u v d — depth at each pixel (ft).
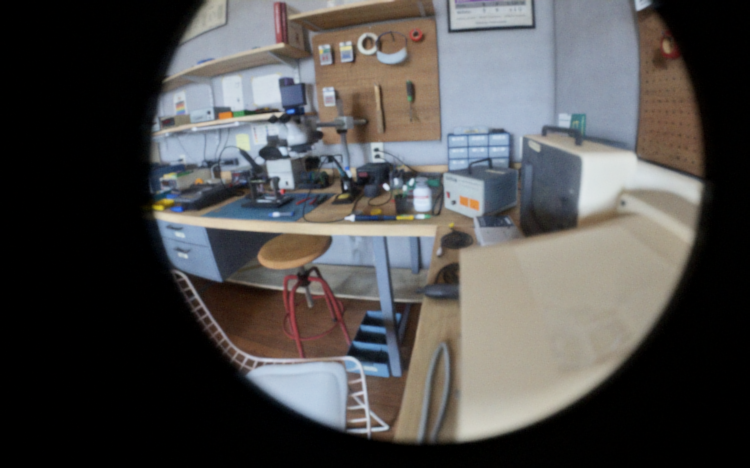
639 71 1.969
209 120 4.012
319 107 4.535
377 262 2.766
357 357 3.519
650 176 1.069
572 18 3.163
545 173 1.681
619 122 2.355
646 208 0.761
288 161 3.942
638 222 0.734
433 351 1.081
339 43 4.237
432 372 0.956
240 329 3.908
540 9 3.805
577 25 3.049
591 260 0.647
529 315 0.528
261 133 4.895
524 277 0.659
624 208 0.890
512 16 3.865
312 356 3.510
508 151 3.850
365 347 3.539
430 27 4.006
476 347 0.483
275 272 4.971
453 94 4.283
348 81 4.366
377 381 3.126
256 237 4.008
